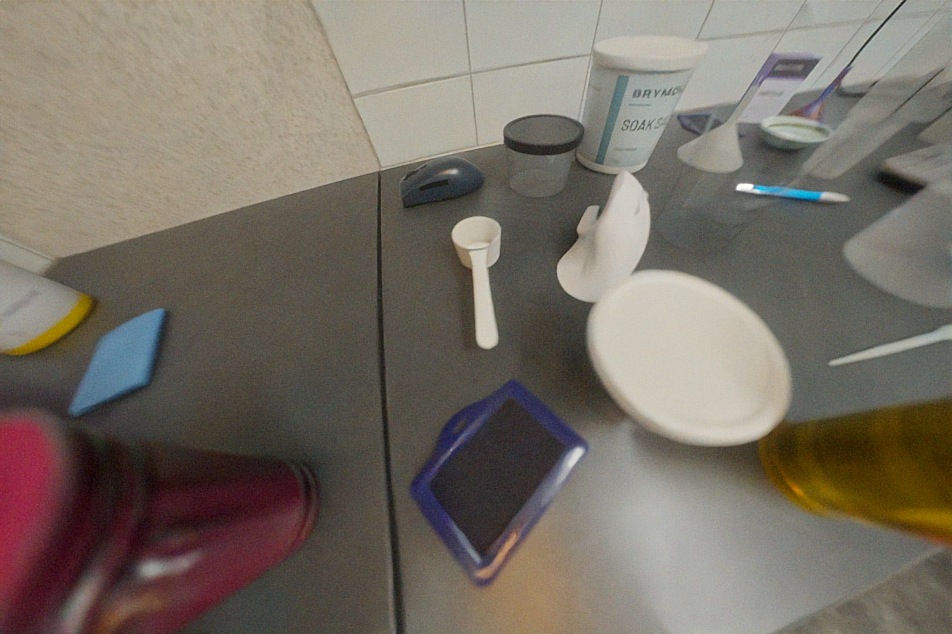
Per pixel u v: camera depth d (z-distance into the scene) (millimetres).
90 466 61
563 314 209
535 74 334
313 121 318
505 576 123
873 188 270
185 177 325
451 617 116
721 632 104
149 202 335
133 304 268
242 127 300
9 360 238
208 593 83
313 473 156
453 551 129
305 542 137
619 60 226
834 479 105
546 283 229
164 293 273
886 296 191
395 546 140
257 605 123
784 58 318
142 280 292
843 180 283
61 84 227
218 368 209
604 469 146
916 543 112
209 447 172
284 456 165
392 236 287
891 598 611
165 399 196
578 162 348
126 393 202
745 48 365
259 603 123
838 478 103
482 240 262
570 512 136
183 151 301
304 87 287
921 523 82
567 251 249
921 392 149
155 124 272
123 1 201
